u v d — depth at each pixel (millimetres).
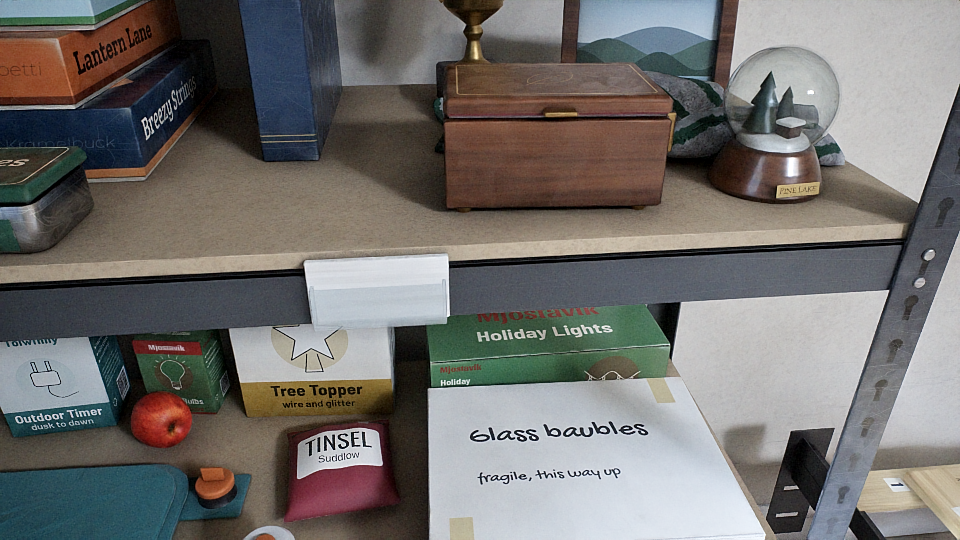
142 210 482
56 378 825
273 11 512
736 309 1072
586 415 761
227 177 538
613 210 484
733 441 1211
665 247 454
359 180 534
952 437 1269
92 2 490
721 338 1097
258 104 544
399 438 853
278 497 770
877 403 538
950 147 436
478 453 709
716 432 1196
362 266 428
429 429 741
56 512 725
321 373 857
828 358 1142
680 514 641
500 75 488
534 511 643
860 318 1109
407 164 565
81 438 852
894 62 906
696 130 546
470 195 465
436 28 820
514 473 685
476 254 441
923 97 934
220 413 893
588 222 467
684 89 589
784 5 854
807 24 868
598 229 457
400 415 890
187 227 458
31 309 422
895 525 1352
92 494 746
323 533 727
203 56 707
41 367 814
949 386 1205
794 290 480
